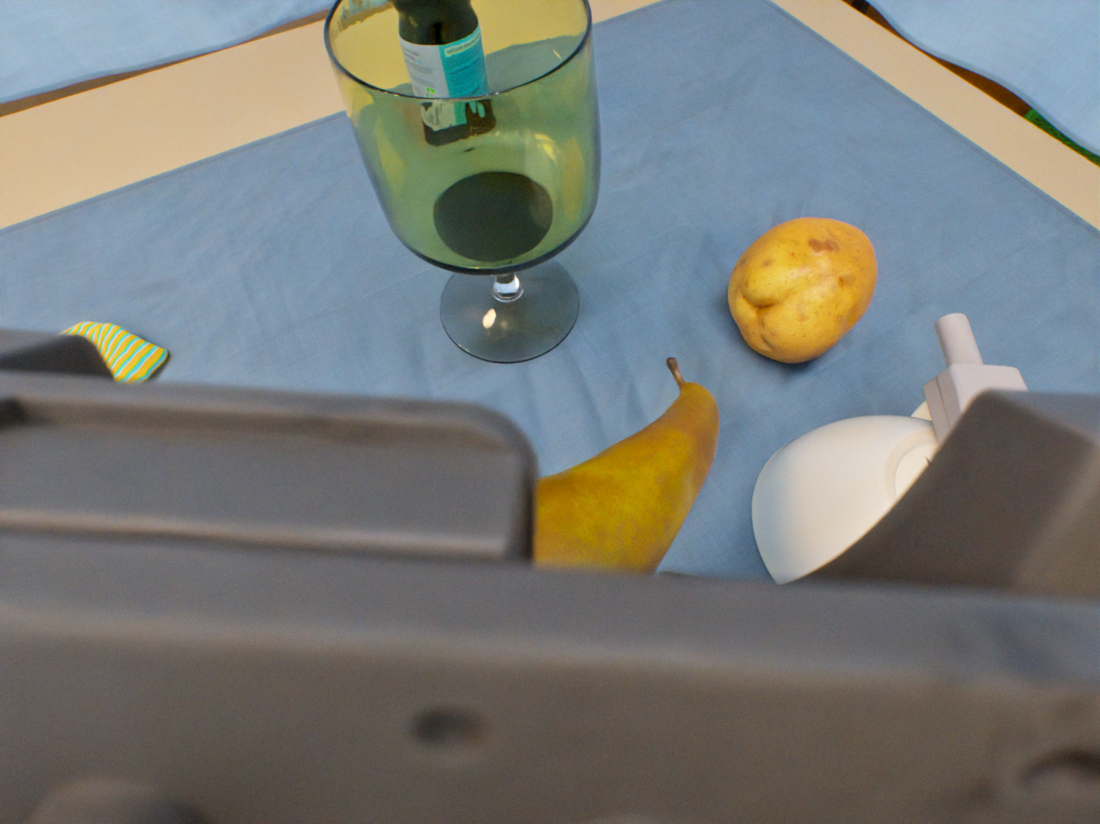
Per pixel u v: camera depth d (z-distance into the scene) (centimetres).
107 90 40.0
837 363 28.3
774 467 23.6
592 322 29.6
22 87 39.2
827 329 23.2
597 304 30.2
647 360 28.4
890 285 30.7
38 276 31.5
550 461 25.8
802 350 24.2
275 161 36.1
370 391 27.7
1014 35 37.2
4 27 36.2
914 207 33.6
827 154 36.0
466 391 27.6
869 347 28.7
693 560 23.6
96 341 28.1
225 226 33.3
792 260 23.1
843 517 18.8
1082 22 34.0
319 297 30.6
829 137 36.8
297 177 35.3
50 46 38.1
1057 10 34.8
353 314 30.0
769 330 24.3
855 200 33.9
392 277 31.2
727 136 36.9
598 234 32.7
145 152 36.7
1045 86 37.1
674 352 28.7
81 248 32.5
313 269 31.6
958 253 31.8
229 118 38.4
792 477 21.6
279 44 42.7
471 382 27.9
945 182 34.6
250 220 33.5
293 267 31.7
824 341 23.6
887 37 42.5
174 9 39.1
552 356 28.6
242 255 32.1
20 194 34.9
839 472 19.5
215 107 39.0
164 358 28.2
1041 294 30.3
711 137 36.9
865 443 19.6
